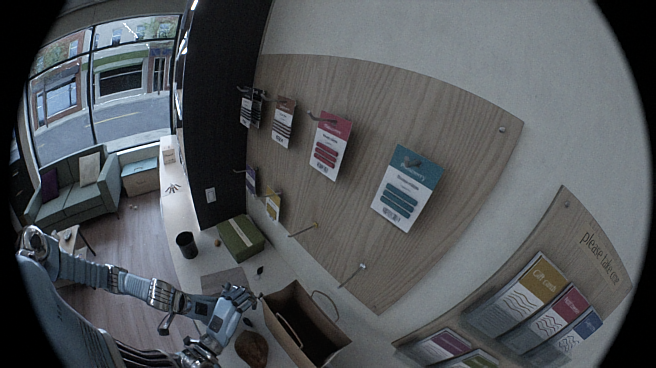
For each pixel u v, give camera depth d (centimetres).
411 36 24.1
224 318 31.3
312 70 39.6
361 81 32.3
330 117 35.4
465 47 18.8
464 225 25.6
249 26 45.0
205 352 22.7
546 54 8.9
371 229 39.6
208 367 20.1
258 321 51.5
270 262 75.2
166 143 133.8
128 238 111.7
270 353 42.6
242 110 53.9
